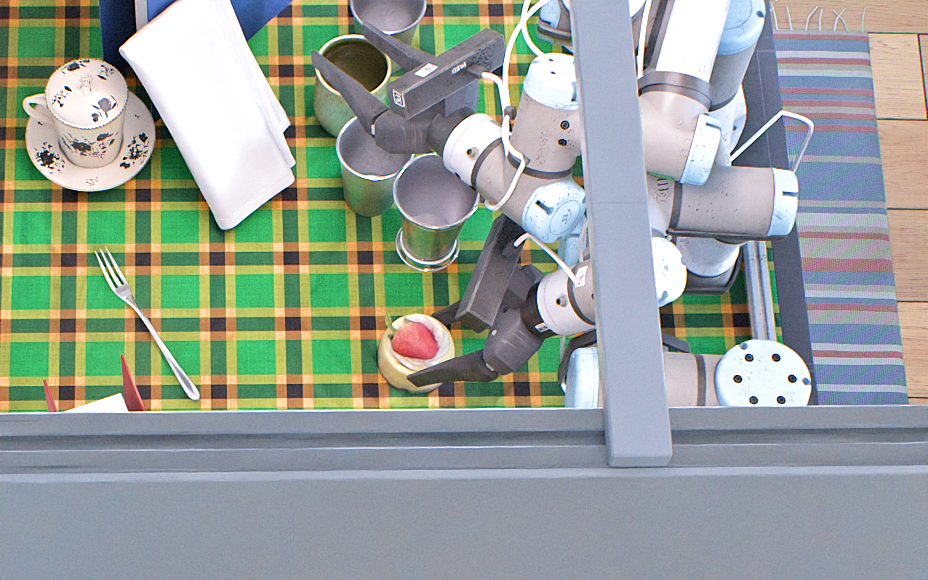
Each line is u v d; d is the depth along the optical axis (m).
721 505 1.355
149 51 2.257
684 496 1.342
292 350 2.343
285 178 2.382
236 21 2.307
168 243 2.389
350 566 1.438
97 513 1.351
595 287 1.348
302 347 2.345
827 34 3.451
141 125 2.412
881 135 3.390
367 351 2.344
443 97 2.096
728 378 2.079
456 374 2.230
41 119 2.369
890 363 3.240
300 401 2.322
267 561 1.428
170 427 1.320
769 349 2.091
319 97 2.381
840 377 3.231
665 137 1.992
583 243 2.273
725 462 1.317
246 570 1.442
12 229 2.393
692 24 2.010
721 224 2.080
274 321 2.356
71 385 2.325
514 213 2.073
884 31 3.460
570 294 2.100
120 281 2.371
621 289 1.341
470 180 2.108
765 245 2.398
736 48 2.231
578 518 1.371
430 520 1.370
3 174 2.418
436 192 2.356
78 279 2.371
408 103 2.074
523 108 2.017
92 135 2.330
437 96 2.091
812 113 3.396
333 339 2.349
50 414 1.322
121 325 2.352
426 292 2.371
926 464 1.320
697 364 2.099
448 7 2.506
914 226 3.332
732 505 1.356
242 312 2.359
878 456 1.320
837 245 3.312
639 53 2.052
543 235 2.063
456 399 2.325
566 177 2.053
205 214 2.403
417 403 2.323
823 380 3.229
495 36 2.103
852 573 1.464
